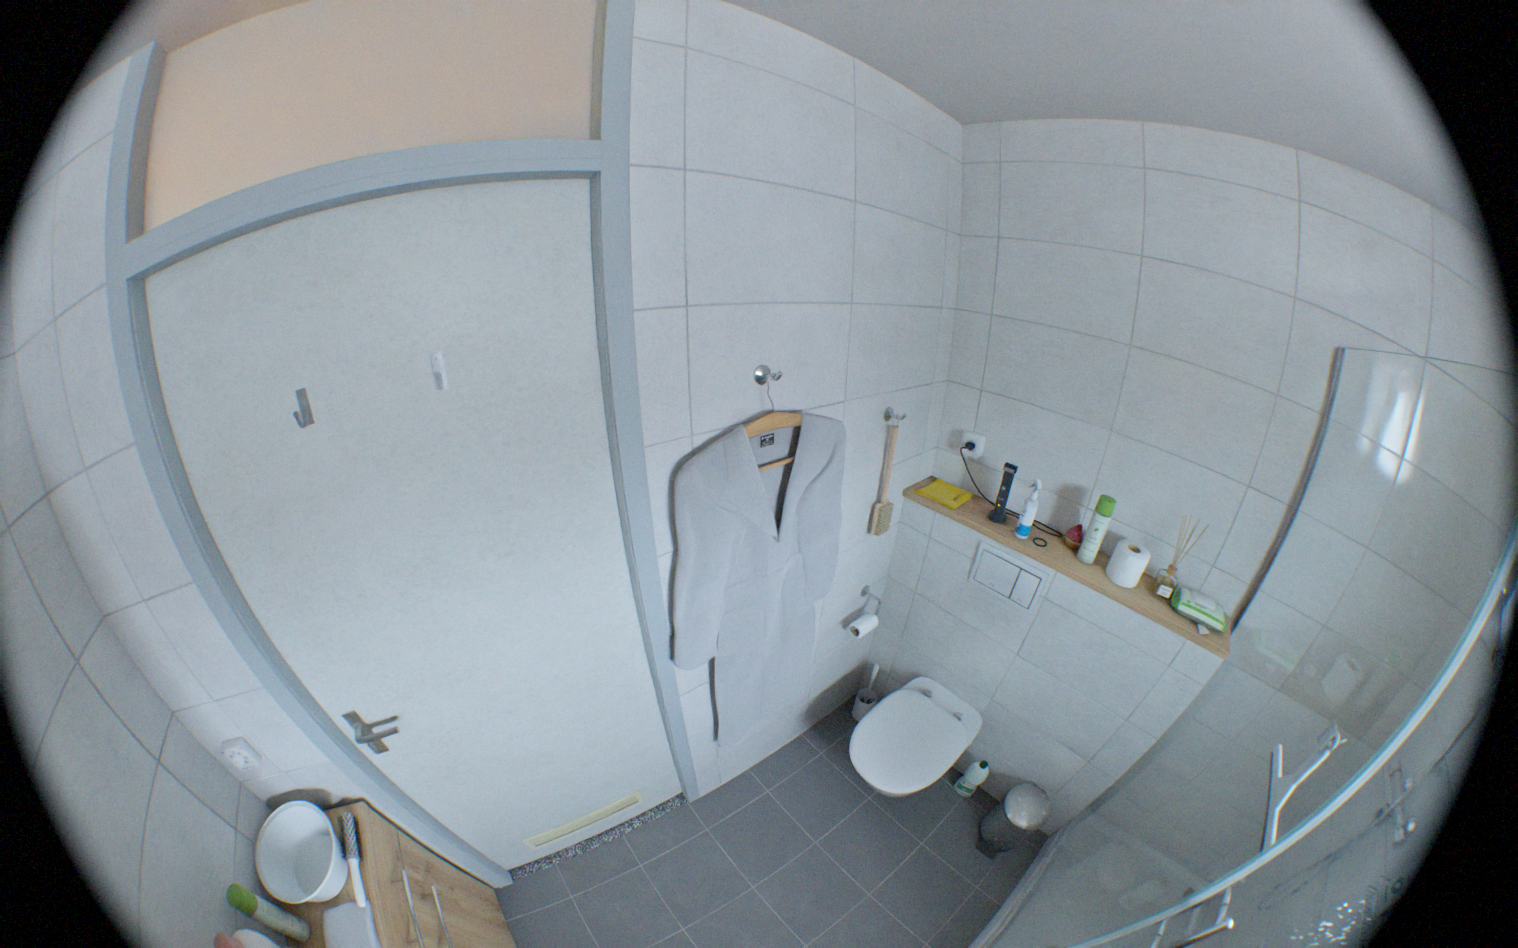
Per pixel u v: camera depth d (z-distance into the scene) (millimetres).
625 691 1053
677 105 563
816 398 1018
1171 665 738
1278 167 308
